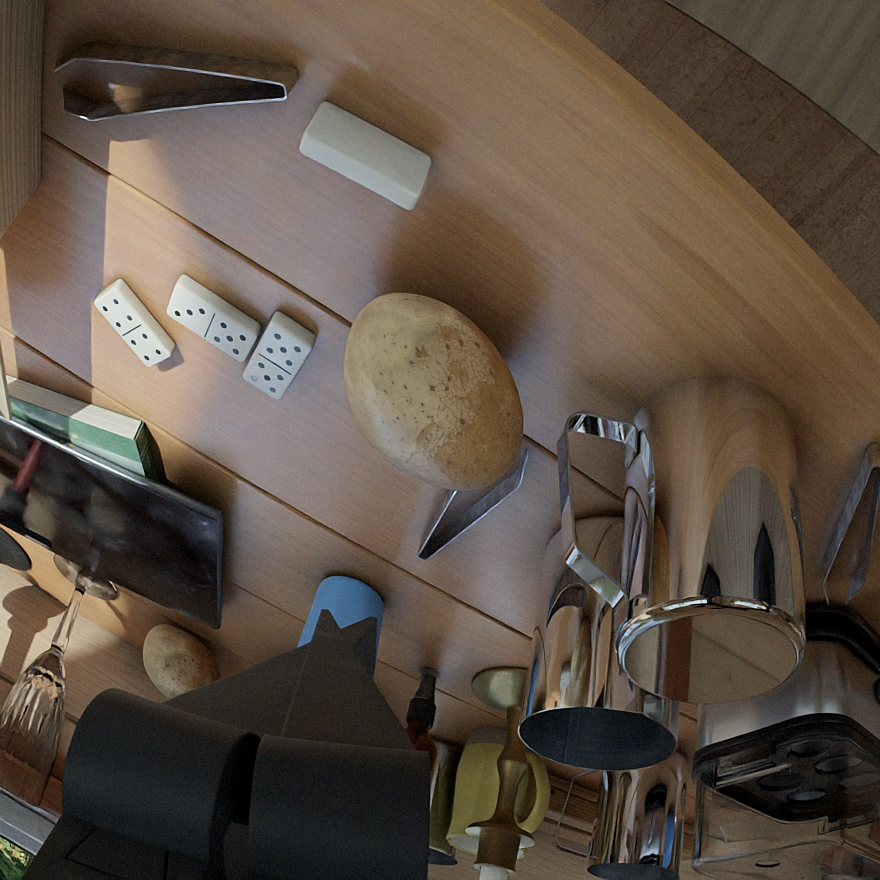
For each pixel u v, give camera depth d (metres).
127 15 0.253
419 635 0.569
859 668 0.418
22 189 0.304
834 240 1.064
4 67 0.240
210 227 0.326
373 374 0.293
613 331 0.320
